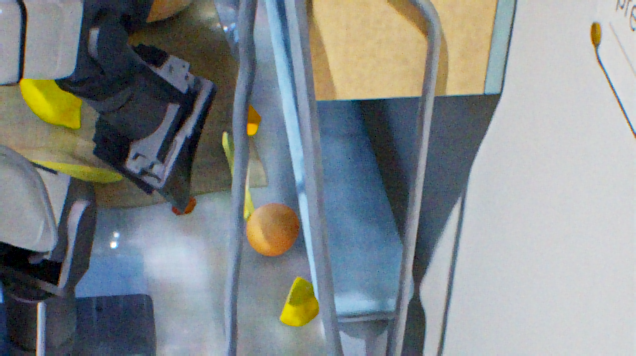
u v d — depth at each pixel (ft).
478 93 2.889
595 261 2.416
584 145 2.437
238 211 3.457
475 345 3.244
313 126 2.611
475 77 2.860
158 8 4.871
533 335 2.794
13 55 3.101
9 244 3.681
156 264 4.138
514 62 2.816
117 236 4.207
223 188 4.402
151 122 3.851
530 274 2.791
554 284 2.645
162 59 3.958
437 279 3.580
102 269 4.055
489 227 3.069
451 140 3.356
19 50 3.121
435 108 3.497
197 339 3.940
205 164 4.479
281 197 4.403
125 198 4.326
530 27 2.700
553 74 2.580
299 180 3.728
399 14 2.727
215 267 4.152
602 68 2.329
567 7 2.483
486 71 2.857
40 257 3.524
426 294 3.714
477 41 2.803
